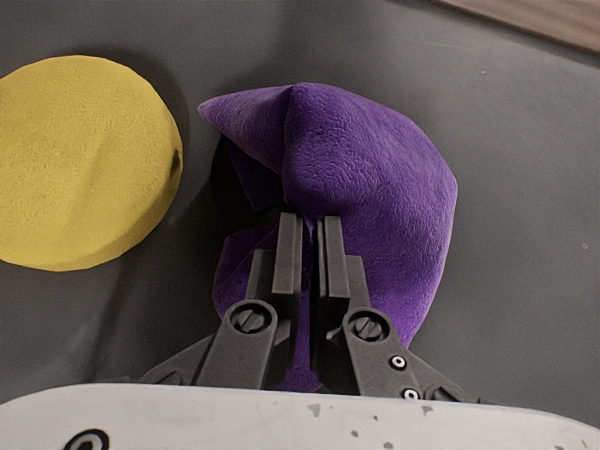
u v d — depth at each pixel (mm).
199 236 183
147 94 177
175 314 173
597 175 189
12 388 166
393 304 155
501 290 174
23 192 163
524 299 173
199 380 75
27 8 221
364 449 52
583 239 180
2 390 166
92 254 162
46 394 55
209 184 190
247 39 213
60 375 167
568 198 186
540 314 171
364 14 216
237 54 210
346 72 206
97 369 167
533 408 161
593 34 207
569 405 161
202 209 187
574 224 182
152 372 82
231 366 78
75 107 174
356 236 140
